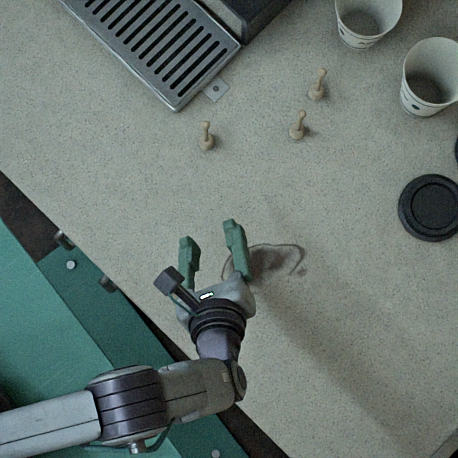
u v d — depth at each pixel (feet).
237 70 5.270
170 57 5.198
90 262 7.994
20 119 5.230
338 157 5.212
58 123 5.229
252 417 5.038
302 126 5.145
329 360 5.076
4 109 5.237
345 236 5.159
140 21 5.222
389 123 5.237
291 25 5.304
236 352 4.236
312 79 5.266
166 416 3.357
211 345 4.199
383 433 5.030
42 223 8.076
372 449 5.019
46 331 5.131
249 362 5.073
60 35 5.290
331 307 5.111
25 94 5.248
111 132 5.224
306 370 5.069
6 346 5.120
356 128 5.233
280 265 5.138
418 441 5.026
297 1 5.321
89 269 7.987
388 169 5.205
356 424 5.035
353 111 5.245
